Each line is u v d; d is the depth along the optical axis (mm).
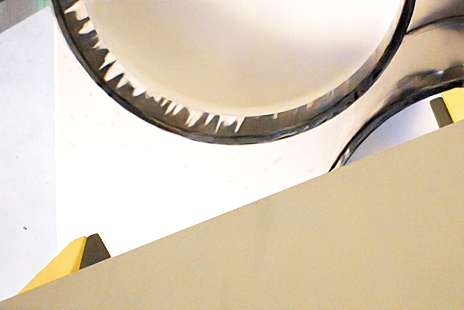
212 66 266
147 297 87
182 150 362
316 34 261
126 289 90
